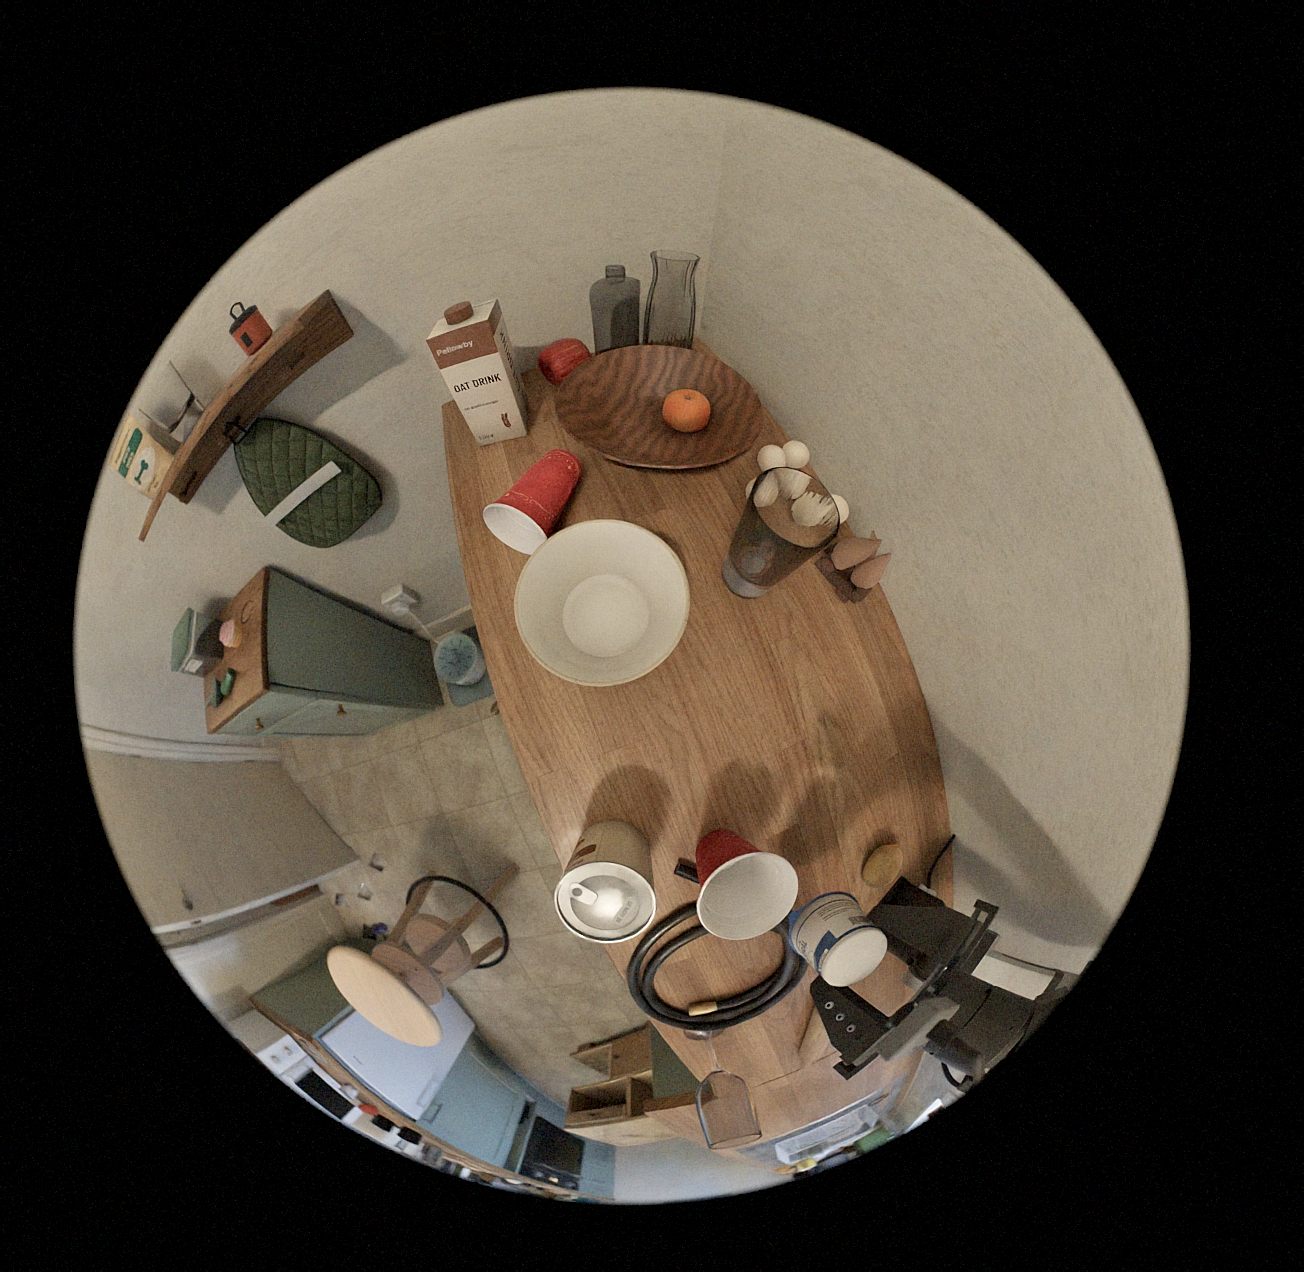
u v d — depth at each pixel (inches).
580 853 9.53
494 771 46.84
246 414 7.52
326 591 27.92
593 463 15.73
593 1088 22.12
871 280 5.48
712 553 14.71
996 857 8.05
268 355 4.48
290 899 38.33
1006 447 5.09
